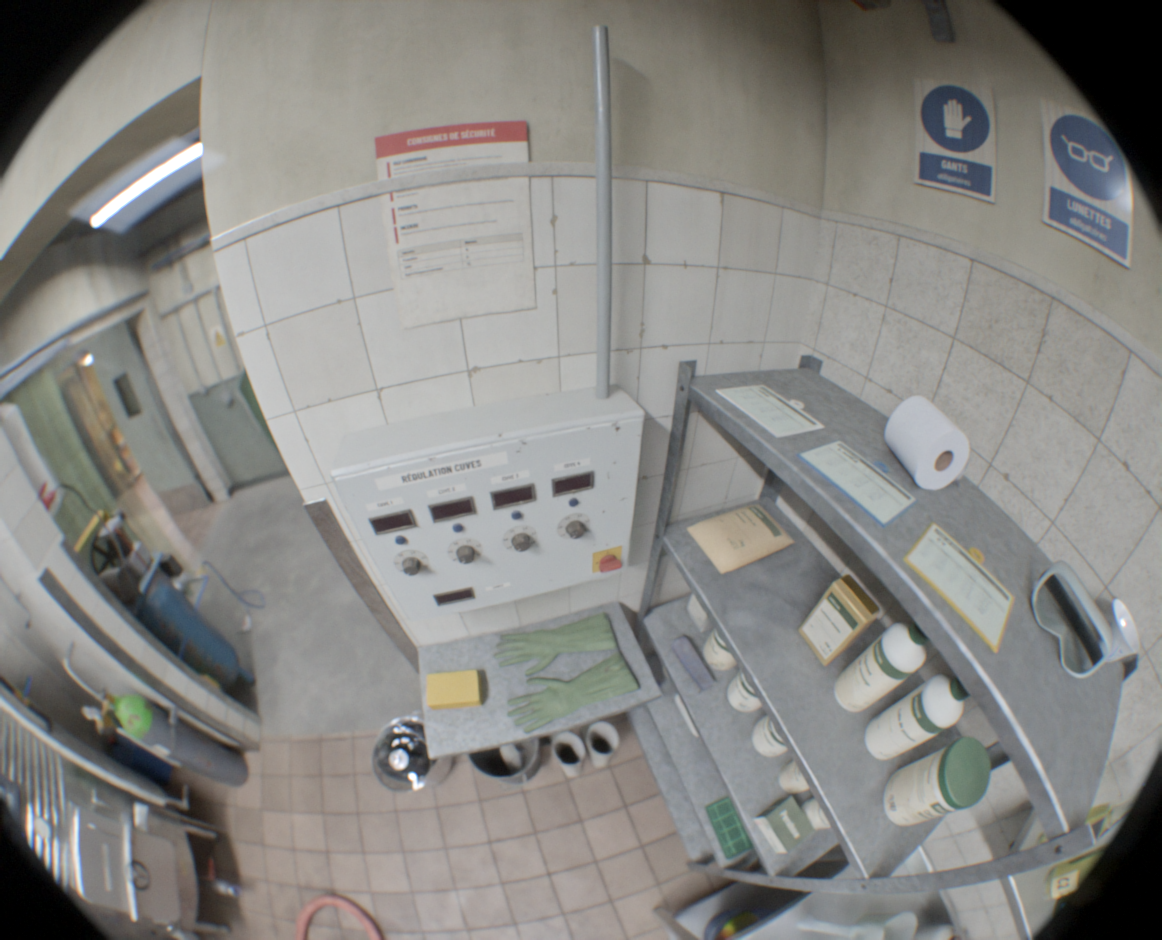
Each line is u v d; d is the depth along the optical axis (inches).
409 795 50.26
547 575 29.57
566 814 49.32
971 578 10.14
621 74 13.21
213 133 7.89
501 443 21.20
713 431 32.40
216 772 37.49
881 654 16.49
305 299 16.62
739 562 29.50
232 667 56.47
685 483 35.42
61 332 27.63
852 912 12.62
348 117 11.20
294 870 32.55
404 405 22.79
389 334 19.77
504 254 18.98
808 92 14.28
